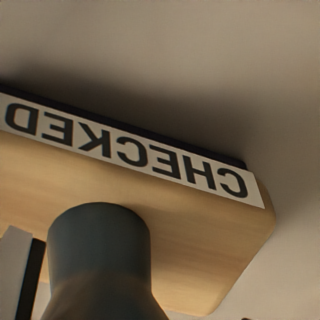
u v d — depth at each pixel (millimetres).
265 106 106
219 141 109
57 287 80
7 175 82
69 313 71
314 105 108
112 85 97
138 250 87
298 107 108
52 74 93
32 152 81
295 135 112
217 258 101
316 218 126
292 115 109
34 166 82
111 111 100
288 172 117
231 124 107
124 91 98
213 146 109
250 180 103
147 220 93
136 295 77
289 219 125
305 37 99
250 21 95
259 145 111
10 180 83
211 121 106
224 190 96
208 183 96
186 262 100
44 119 86
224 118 106
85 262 81
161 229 95
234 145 110
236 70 100
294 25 97
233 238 99
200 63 98
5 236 69
